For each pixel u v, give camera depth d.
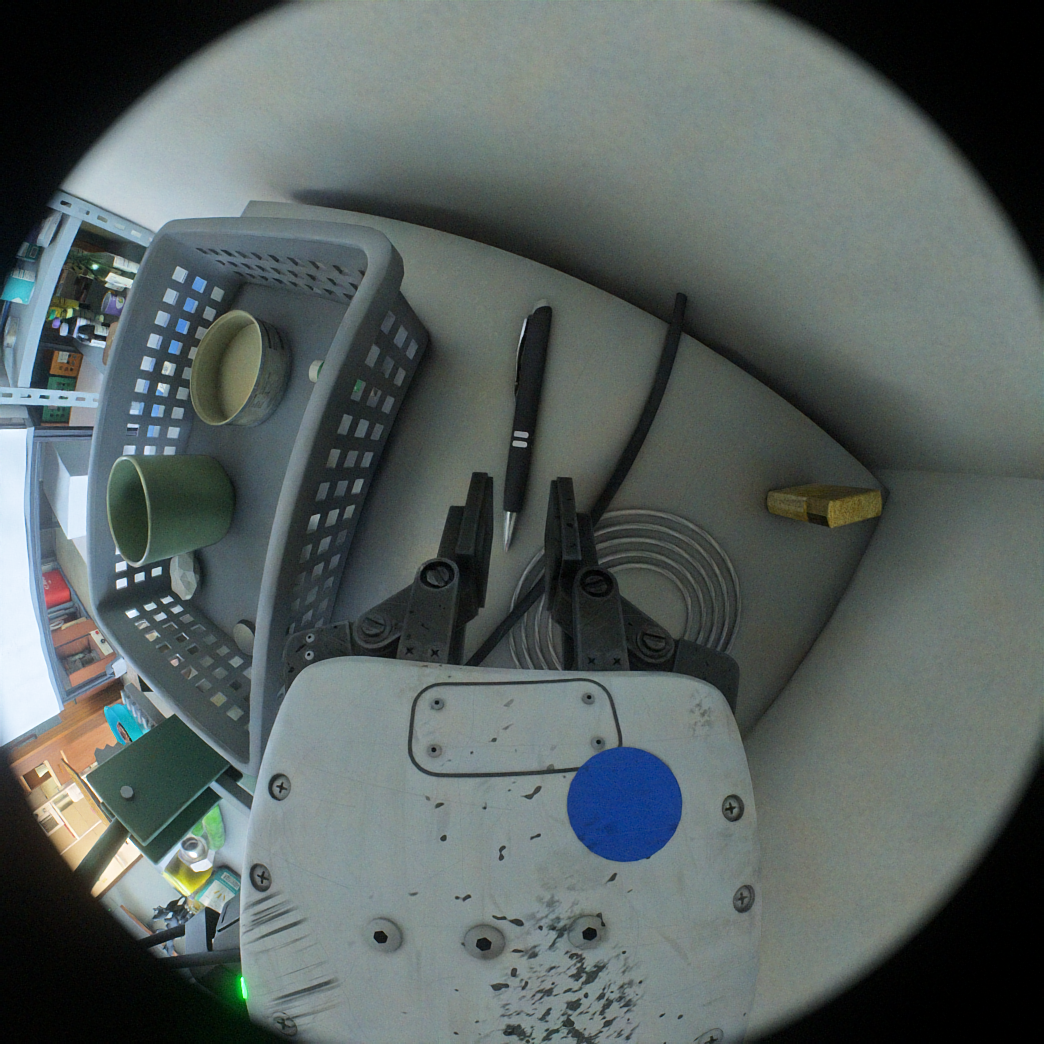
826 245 0.080
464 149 0.118
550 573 0.111
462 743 0.056
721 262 0.127
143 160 0.119
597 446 0.189
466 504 0.111
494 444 0.194
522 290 0.180
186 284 0.149
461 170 0.136
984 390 0.068
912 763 0.085
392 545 0.208
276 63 0.056
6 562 0.315
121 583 0.991
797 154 0.054
